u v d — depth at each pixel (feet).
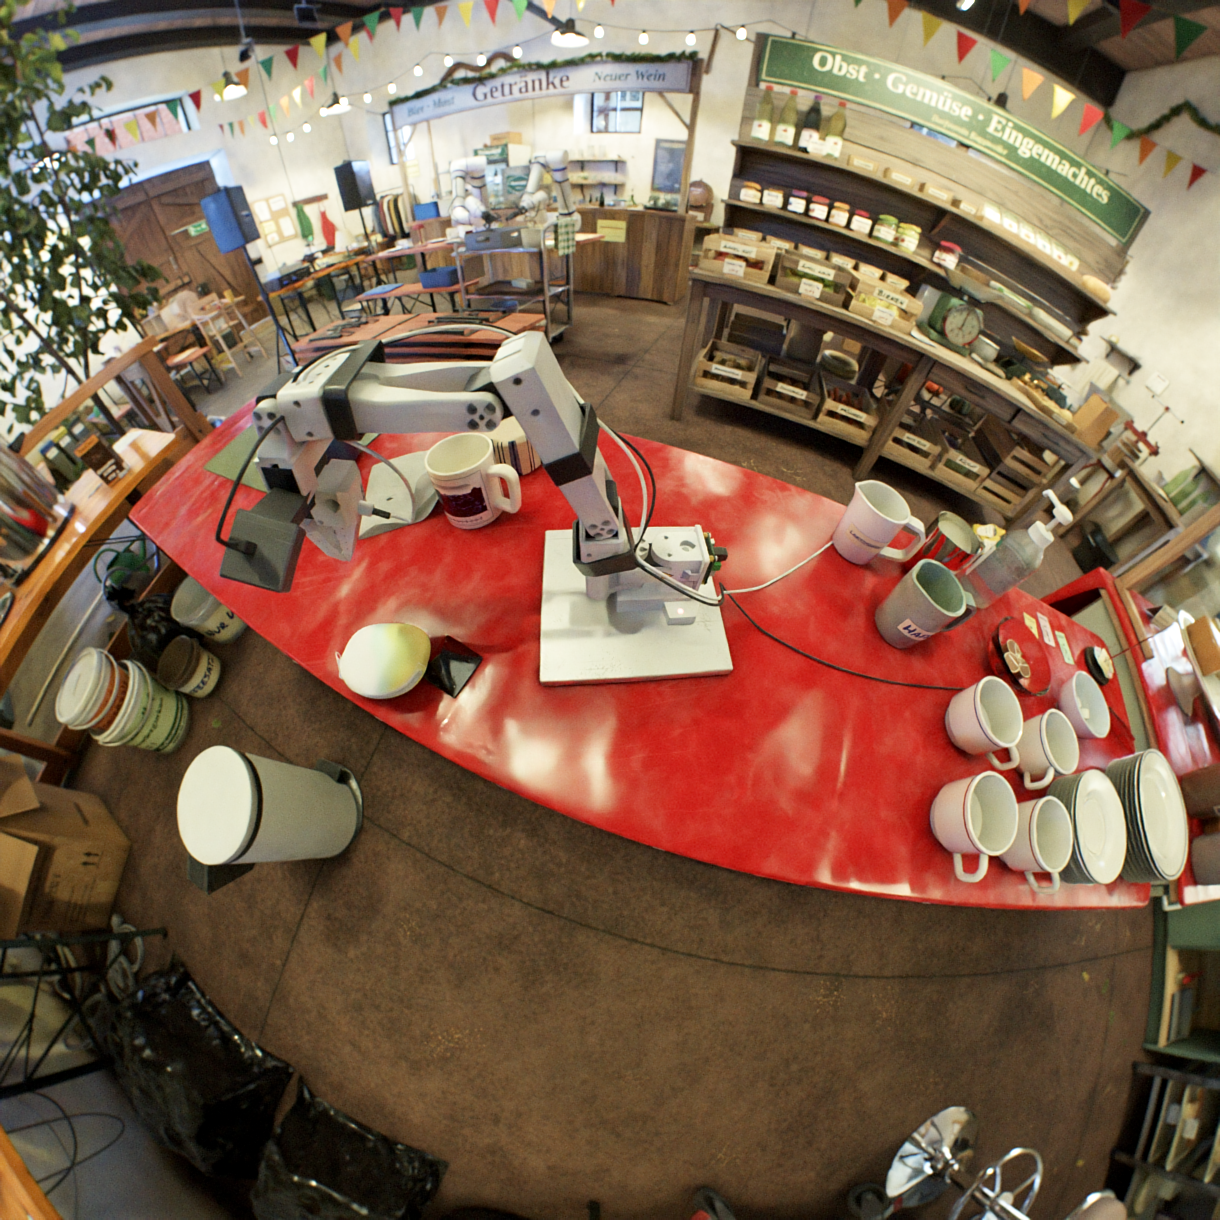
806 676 1.199
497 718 1.068
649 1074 1.803
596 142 9.693
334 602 1.223
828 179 3.457
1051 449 3.621
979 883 0.801
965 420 6.275
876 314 3.581
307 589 1.244
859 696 1.166
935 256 3.606
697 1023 2.075
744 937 2.501
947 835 0.821
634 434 5.902
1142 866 0.567
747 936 2.505
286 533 0.538
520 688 1.123
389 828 2.767
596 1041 1.962
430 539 1.404
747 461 5.747
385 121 8.997
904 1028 1.862
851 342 9.798
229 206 3.188
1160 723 0.939
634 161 10.235
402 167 7.145
